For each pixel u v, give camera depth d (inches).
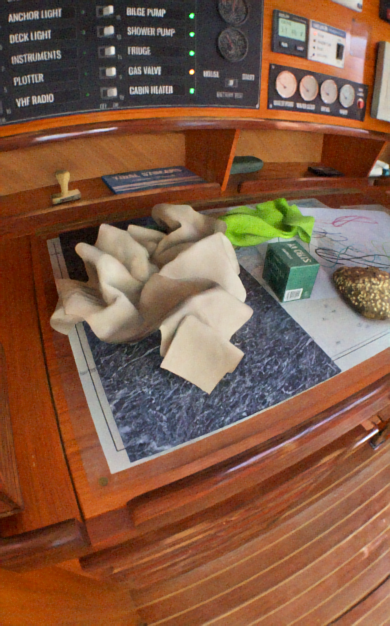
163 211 16.78
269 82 19.39
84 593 13.56
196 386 12.18
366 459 43.16
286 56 18.71
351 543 34.14
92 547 8.37
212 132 26.15
